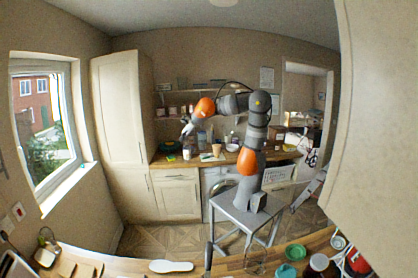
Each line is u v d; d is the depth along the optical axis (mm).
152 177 1570
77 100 1116
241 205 1132
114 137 1398
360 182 123
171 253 1454
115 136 1397
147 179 1571
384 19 55
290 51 1872
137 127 1395
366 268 261
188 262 586
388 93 81
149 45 1659
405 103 63
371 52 89
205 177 1689
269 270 525
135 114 1356
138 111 1352
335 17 914
